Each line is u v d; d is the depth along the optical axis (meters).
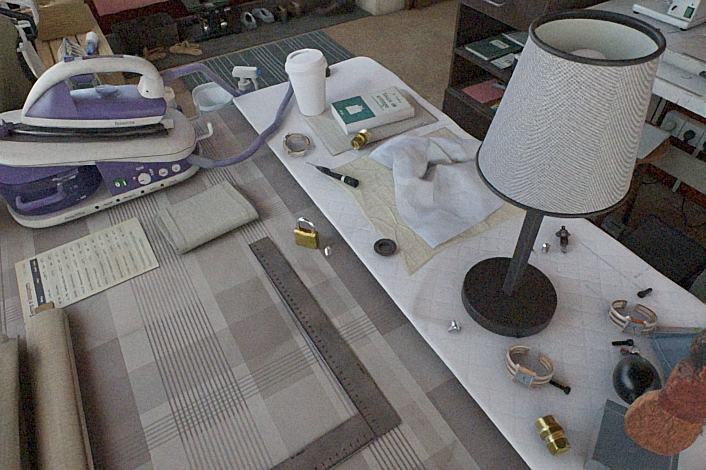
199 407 0.625
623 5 1.783
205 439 0.596
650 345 0.645
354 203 0.866
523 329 0.645
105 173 0.854
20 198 0.807
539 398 0.599
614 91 0.399
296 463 0.569
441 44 3.356
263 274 0.782
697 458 0.541
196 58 3.308
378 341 0.688
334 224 0.830
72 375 0.638
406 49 3.317
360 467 0.566
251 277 0.778
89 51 2.319
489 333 0.665
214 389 0.642
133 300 0.752
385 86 1.164
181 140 0.911
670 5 1.618
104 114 0.850
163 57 3.312
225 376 0.655
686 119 1.997
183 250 0.805
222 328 0.711
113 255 0.819
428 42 3.386
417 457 0.572
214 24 3.475
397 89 1.083
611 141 0.427
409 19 3.685
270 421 0.610
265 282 0.769
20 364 0.678
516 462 0.565
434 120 1.045
